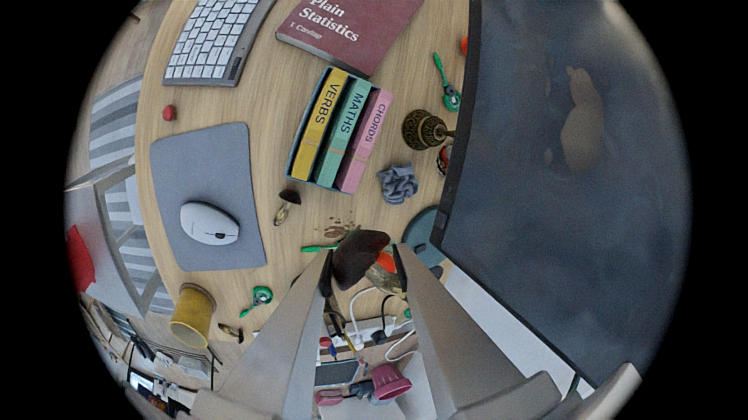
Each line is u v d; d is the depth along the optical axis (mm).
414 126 298
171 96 145
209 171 216
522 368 287
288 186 279
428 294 67
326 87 182
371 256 84
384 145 314
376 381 545
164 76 117
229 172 231
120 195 453
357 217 343
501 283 112
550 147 82
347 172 227
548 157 84
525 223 100
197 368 795
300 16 166
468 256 142
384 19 206
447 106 322
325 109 190
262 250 291
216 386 1259
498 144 117
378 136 305
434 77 299
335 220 329
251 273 299
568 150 71
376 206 349
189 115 174
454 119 346
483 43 111
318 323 68
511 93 101
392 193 345
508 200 112
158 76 115
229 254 268
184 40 107
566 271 71
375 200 344
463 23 269
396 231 386
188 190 207
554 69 66
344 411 570
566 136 71
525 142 98
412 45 262
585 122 58
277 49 196
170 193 192
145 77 97
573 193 71
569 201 73
